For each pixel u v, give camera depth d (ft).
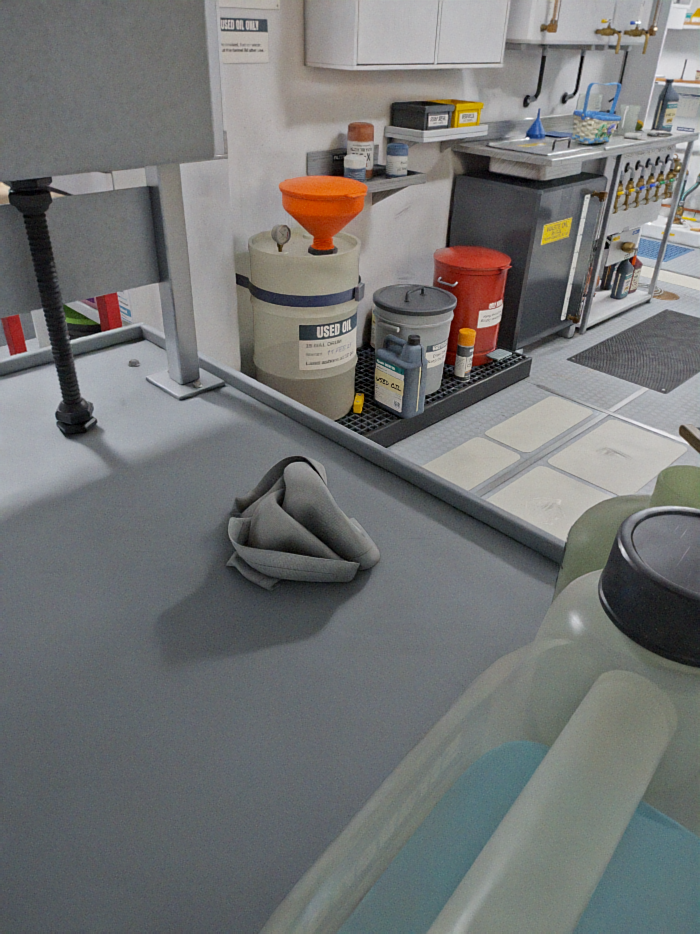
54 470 2.419
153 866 1.302
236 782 1.450
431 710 1.618
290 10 7.148
